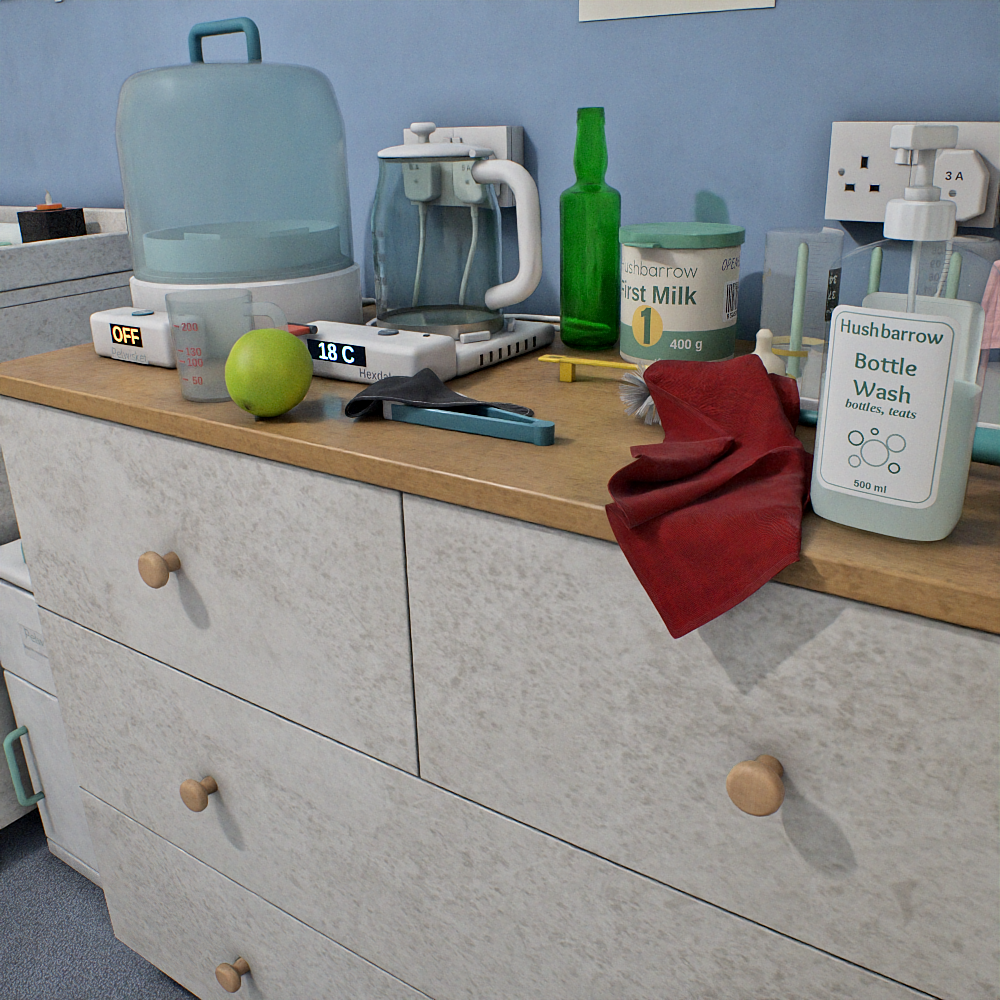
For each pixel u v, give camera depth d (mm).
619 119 994
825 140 885
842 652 512
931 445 479
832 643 514
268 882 943
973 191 777
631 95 978
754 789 538
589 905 687
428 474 636
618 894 667
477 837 735
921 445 481
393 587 699
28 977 1269
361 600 724
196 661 887
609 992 705
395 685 733
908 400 477
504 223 1114
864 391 490
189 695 914
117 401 818
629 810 636
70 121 1515
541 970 743
